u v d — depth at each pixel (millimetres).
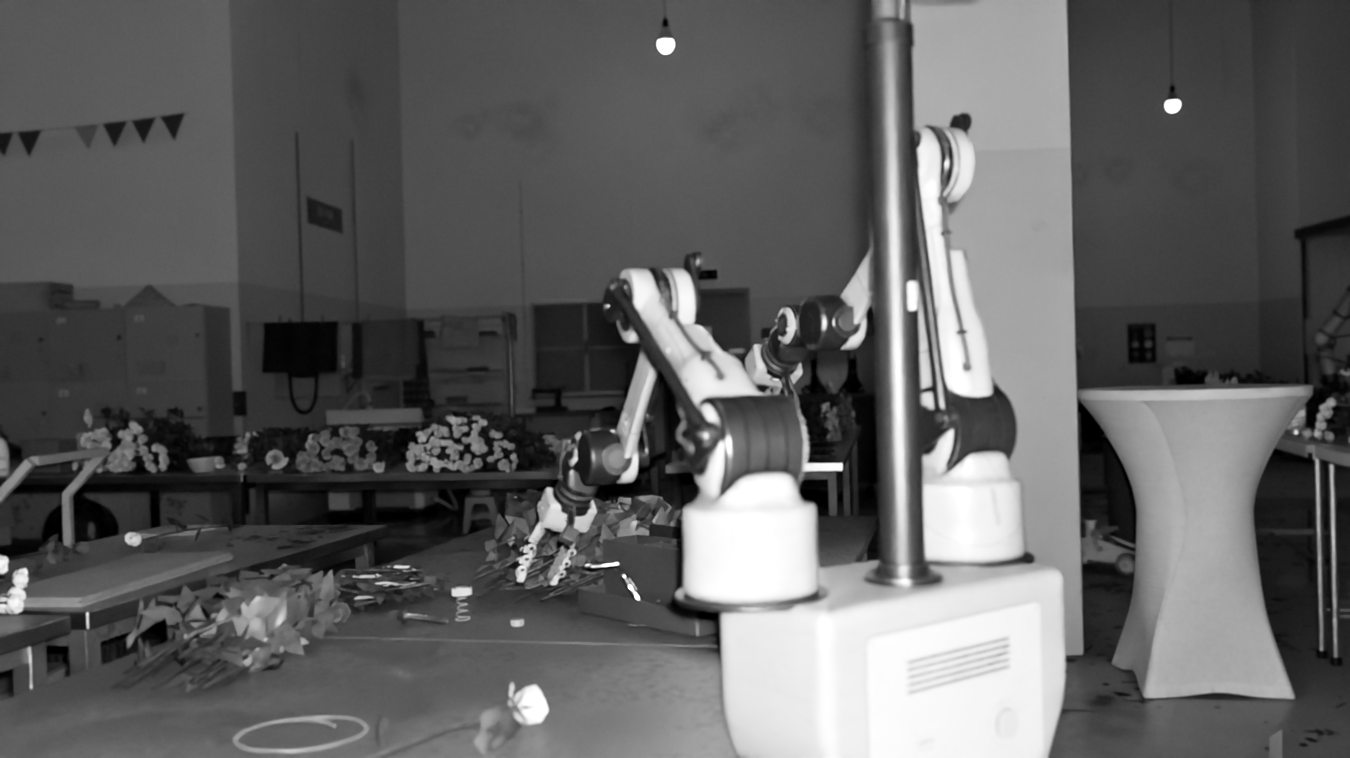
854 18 13249
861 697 1228
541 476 5137
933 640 1291
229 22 9232
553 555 2263
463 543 3140
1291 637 5116
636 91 13428
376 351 9318
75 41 9320
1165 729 3905
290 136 10369
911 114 1360
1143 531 4453
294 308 10350
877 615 1244
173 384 8837
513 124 13530
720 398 1292
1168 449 4264
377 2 12876
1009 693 1365
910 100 1359
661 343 1495
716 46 13359
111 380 8870
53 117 9340
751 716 1298
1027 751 1384
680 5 13382
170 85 9271
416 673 1775
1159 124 18090
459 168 13579
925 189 1542
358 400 11917
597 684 1682
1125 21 18107
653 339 1392
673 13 13388
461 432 5252
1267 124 17525
